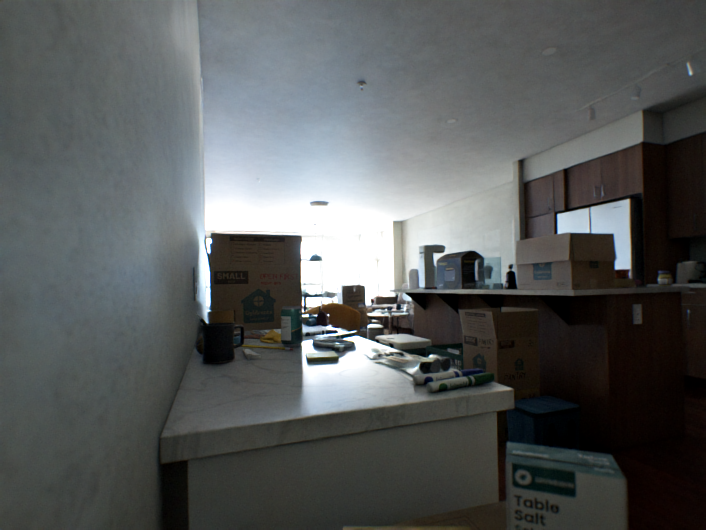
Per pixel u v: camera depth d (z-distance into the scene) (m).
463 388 0.664
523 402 2.158
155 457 0.453
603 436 2.199
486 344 2.315
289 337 1.152
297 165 5.171
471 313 2.403
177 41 0.862
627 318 2.219
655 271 3.727
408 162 5.148
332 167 5.292
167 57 0.658
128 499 0.315
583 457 0.368
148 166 0.443
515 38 2.579
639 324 2.251
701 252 3.800
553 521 0.347
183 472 0.803
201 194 2.329
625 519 0.327
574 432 2.026
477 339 2.391
